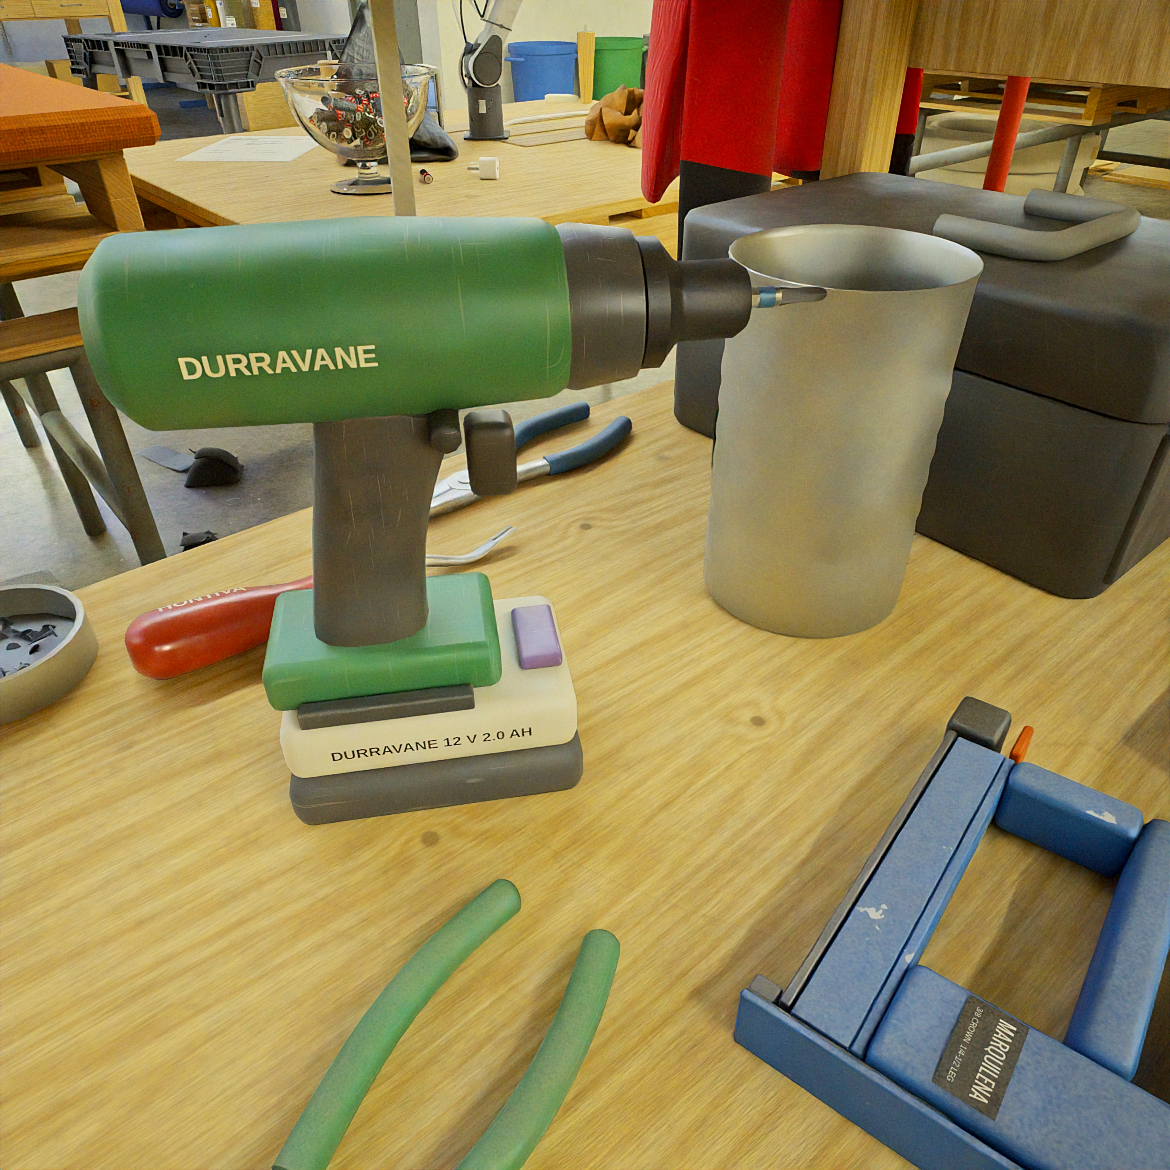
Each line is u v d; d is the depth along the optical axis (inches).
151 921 11.70
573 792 13.48
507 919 11.48
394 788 12.62
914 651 16.18
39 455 89.16
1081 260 17.39
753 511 15.52
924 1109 8.73
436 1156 9.38
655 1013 10.64
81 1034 10.47
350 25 243.81
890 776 13.71
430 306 9.21
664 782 13.63
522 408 97.91
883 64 24.36
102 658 16.15
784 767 13.87
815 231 15.86
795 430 14.22
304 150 65.82
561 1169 9.27
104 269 8.83
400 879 12.22
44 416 69.58
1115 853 11.75
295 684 11.73
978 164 137.13
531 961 11.20
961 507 18.25
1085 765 13.87
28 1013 10.68
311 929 11.59
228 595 15.76
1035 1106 8.73
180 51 95.99
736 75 22.95
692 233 21.01
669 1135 9.53
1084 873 12.23
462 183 55.85
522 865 12.39
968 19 23.42
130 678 15.69
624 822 13.00
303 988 10.92
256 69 96.81
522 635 13.11
